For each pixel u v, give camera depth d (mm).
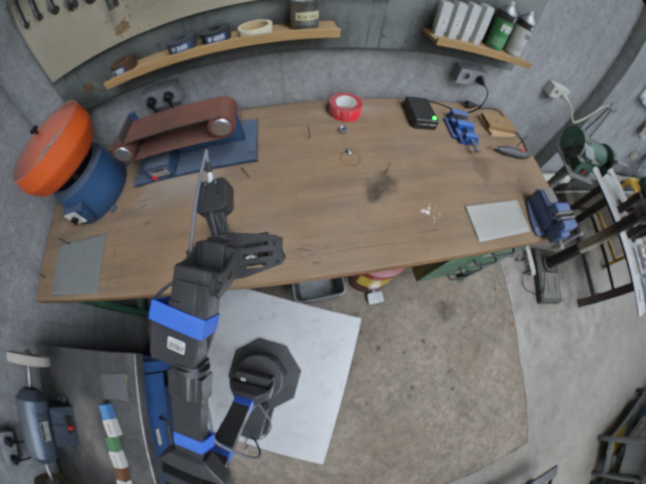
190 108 580
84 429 447
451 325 1414
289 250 654
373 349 1372
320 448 570
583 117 819
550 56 588
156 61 475
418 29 579
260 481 1057
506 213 702
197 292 222
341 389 637
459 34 545
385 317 1440
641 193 769
